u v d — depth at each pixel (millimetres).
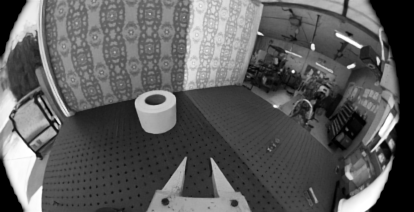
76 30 183
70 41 189
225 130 416
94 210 107
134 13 286
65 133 237
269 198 195
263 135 410
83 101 357
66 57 210
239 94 731
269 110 602
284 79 5370
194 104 547
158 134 357
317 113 2607
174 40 450
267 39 5510
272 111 597
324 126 1991
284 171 264
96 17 208
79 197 110
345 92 1910
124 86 454
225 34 553
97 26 234
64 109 283
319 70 3259
